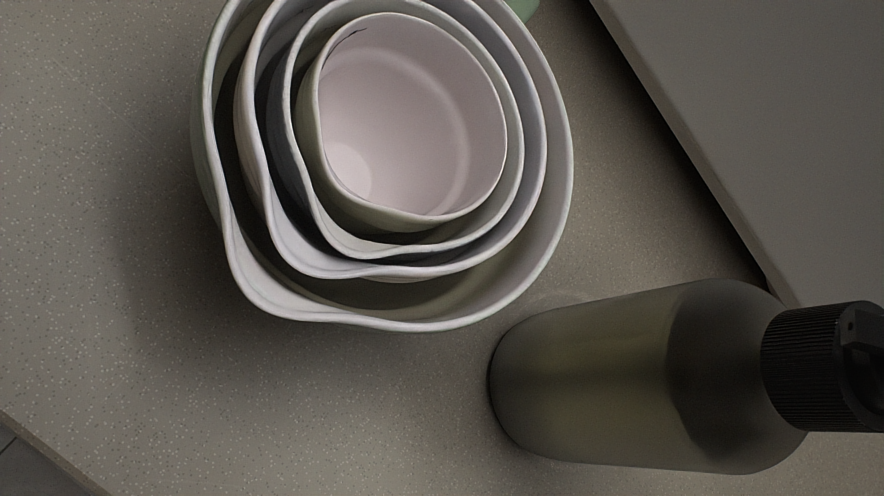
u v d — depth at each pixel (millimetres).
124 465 204
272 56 199
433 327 183
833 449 340
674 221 321
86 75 219
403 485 240
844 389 165
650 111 327
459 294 211
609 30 309
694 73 286
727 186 305
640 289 304
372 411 240
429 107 221
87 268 209
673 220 321
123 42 226
